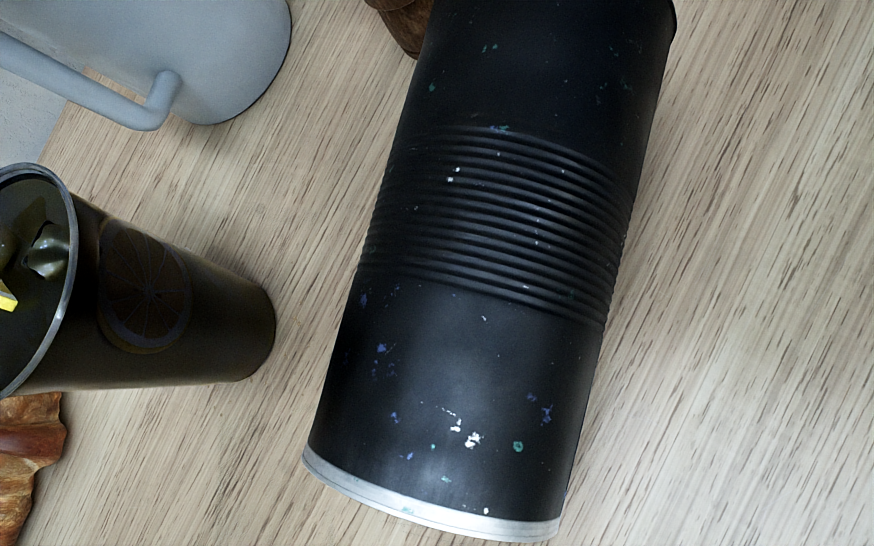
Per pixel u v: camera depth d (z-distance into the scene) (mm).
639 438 235
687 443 228
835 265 220
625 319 248
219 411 328
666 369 237
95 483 357
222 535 309
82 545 350
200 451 328
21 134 457
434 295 178
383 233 197
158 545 326
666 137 258
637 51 195
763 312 227
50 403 368
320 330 312
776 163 237
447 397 171
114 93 276
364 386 183
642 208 255
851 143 227
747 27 254
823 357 215
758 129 242
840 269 219
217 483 318
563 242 181
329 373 205
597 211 187
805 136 234
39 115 463
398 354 178
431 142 192
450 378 172
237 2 322
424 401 173
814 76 238
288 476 300
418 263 183
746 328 228
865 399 207
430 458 169
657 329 242
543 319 177
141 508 337
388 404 176
